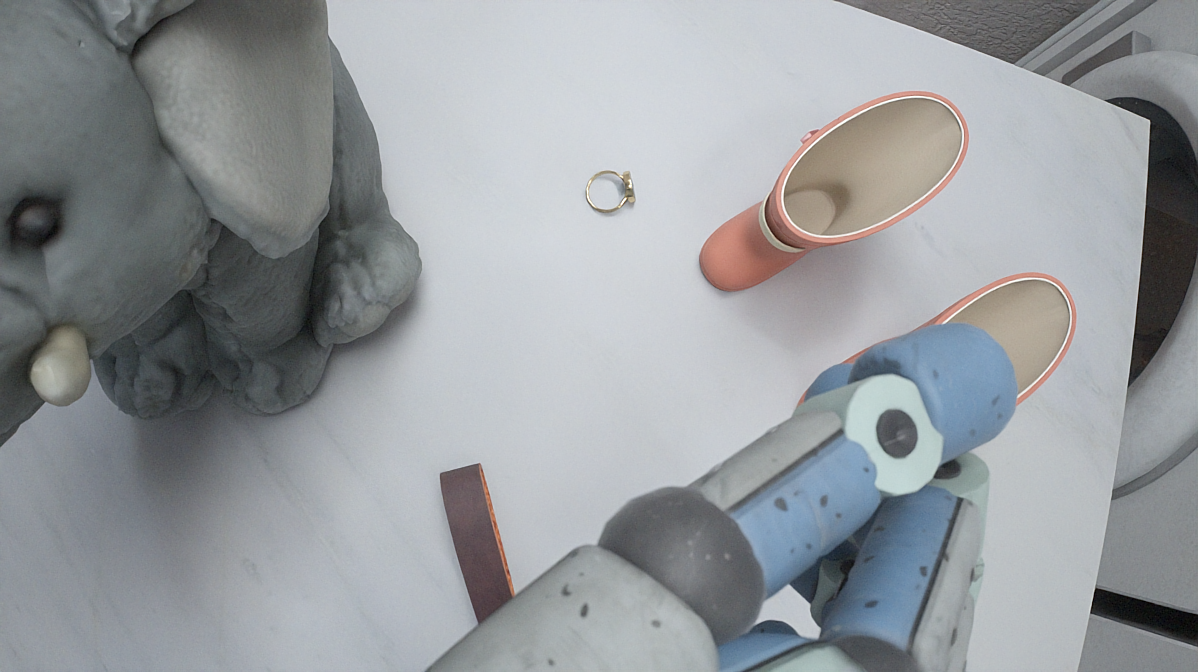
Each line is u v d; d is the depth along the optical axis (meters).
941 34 1.115
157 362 0.289
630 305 0.352
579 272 0.351
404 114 0.351
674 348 0.352
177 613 0.313
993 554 0.357
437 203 0.348
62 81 0.141
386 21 0.356
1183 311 0.530
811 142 0.286
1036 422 0.368
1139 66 0.640
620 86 0.364
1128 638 0.539
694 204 0.361
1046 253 0.380
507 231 0.350
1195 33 0.626
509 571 0.332
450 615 0.326
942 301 0.370
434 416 0.336
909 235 0.372
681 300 0.355
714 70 0.371
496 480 0.336
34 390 0.158
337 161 0.277
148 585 0.313
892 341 0.095
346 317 0.283
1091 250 0.384
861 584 0.084
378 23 0.355
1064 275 0.380
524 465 0.338
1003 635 0.353
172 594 0.314
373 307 0.288
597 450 0.342
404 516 0.329
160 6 0.154
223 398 0.326
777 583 0.078
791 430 0.085
